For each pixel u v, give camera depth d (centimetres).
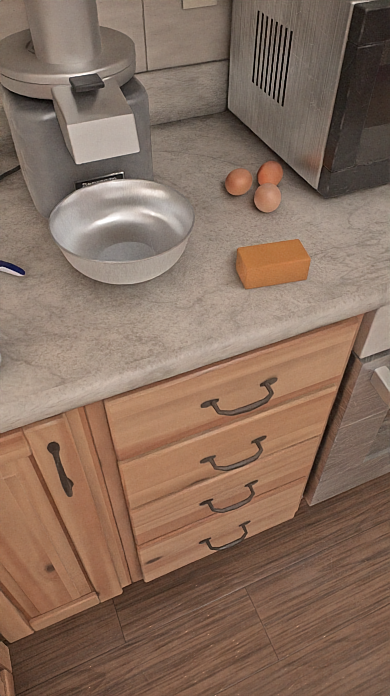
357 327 84.3
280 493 116.7
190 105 108.1
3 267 75.0
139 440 77.6
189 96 106.7
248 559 138.5
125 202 80.4
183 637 126.1
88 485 81.4
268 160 98.5
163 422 76.8
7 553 85.5
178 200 76.6
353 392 94.5
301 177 94.4
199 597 132.1
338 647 124.8
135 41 96.6
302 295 73.1
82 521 88.1
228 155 99.7
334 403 101.9
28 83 68.9
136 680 120.2
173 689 119.0
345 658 123.3
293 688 119.3
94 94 68.7
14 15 86.5
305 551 140.0
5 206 87.8
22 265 77.3
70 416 70.3
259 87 96.1
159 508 96.8
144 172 82.5
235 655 123.6
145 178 83.4
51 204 80.0
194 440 84.6
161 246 78.9
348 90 74.2
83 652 123.9
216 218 85.7
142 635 126.3
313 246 80.7
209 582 134.5
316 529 144.0
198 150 101.0
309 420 96.5
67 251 66.7
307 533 143.3
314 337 77.3
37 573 95.2
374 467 128.9
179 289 73.9
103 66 69.5
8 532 81.0
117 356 65.3
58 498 79.8
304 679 120.4
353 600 131.8
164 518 100.8
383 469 132.9
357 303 73.1
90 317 70.0
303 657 123.4
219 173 95.3
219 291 73.6
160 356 65.5
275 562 138.0
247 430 89.3
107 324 69.1
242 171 87.4
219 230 83.4
